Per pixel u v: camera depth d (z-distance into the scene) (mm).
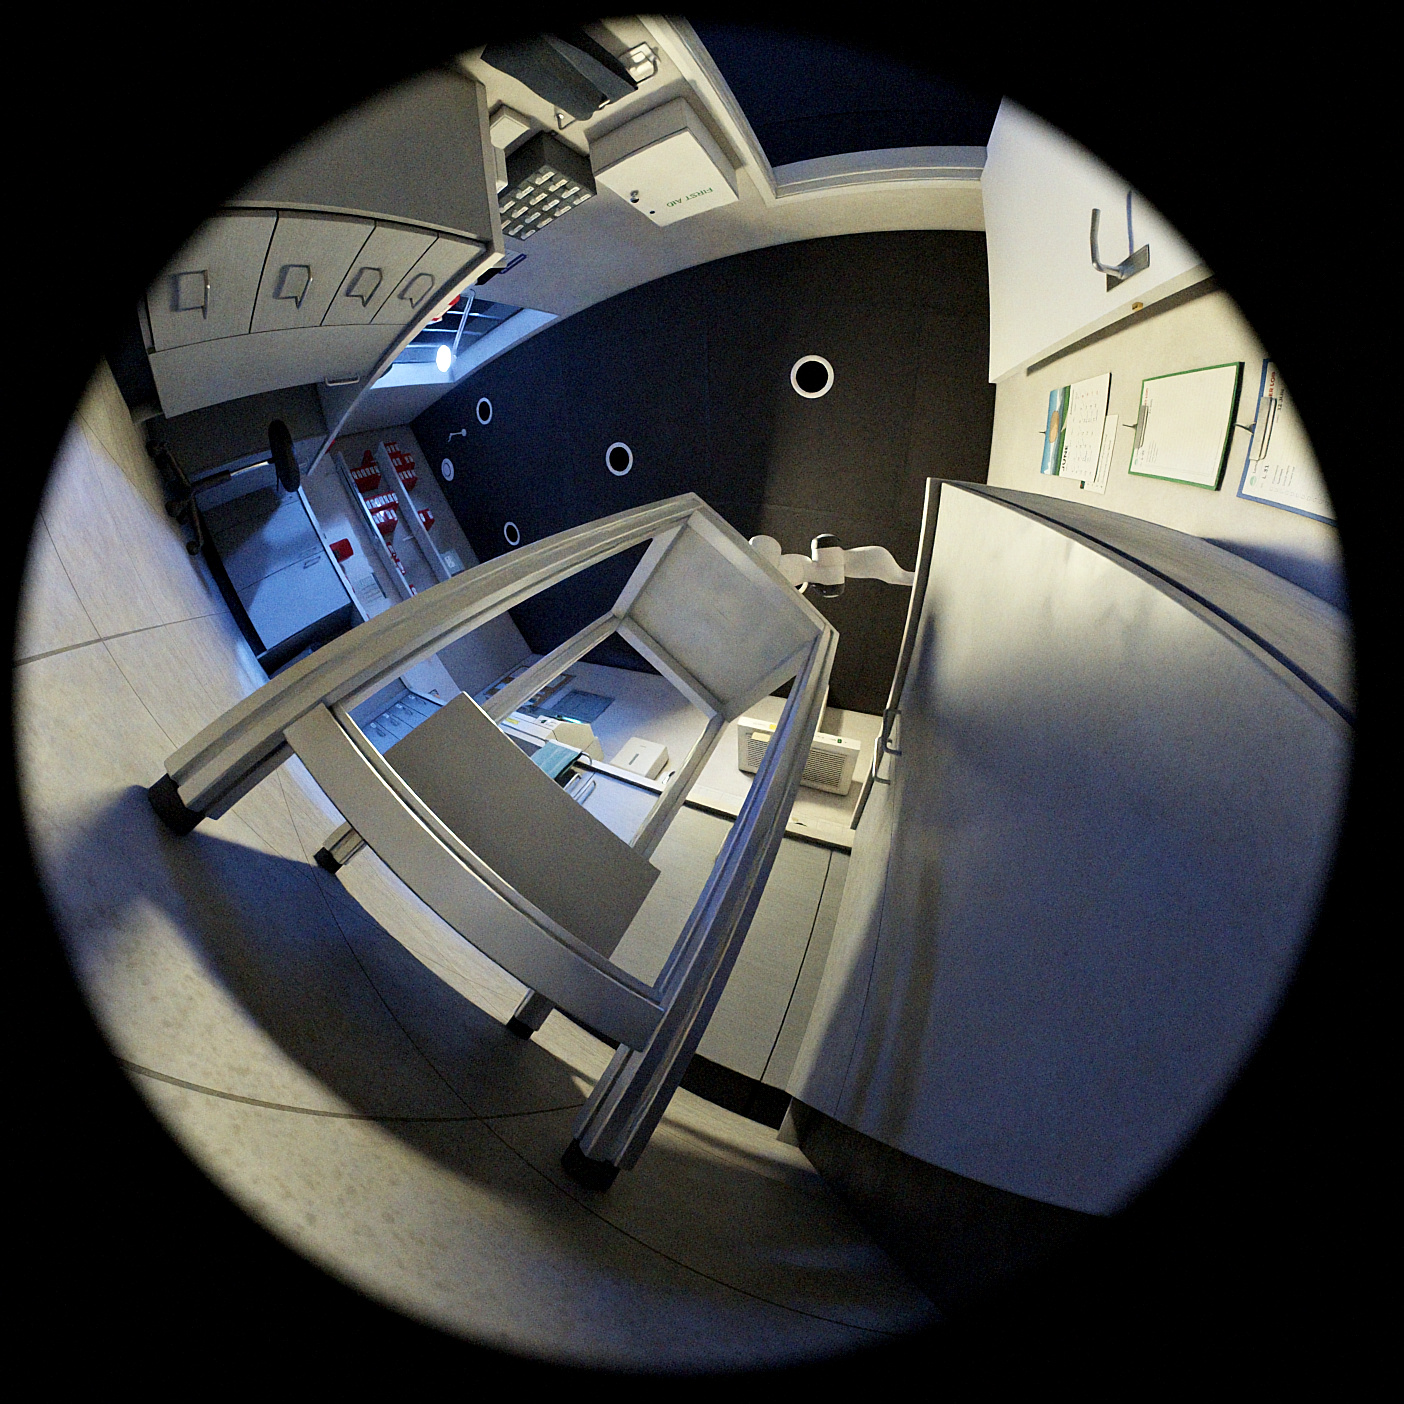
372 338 626
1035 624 177
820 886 1030
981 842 204
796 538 2123
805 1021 716
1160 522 348
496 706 605
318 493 2215
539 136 352
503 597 321
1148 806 68
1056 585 151
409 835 184
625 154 447
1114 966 59
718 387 1754
